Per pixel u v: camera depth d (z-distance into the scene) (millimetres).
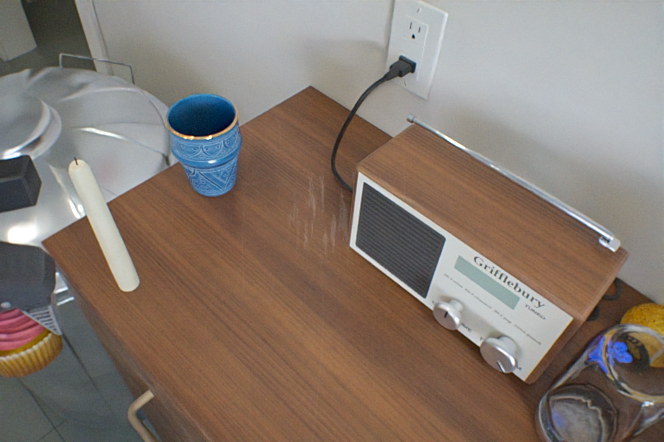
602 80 497
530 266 439
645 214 539
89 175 444
